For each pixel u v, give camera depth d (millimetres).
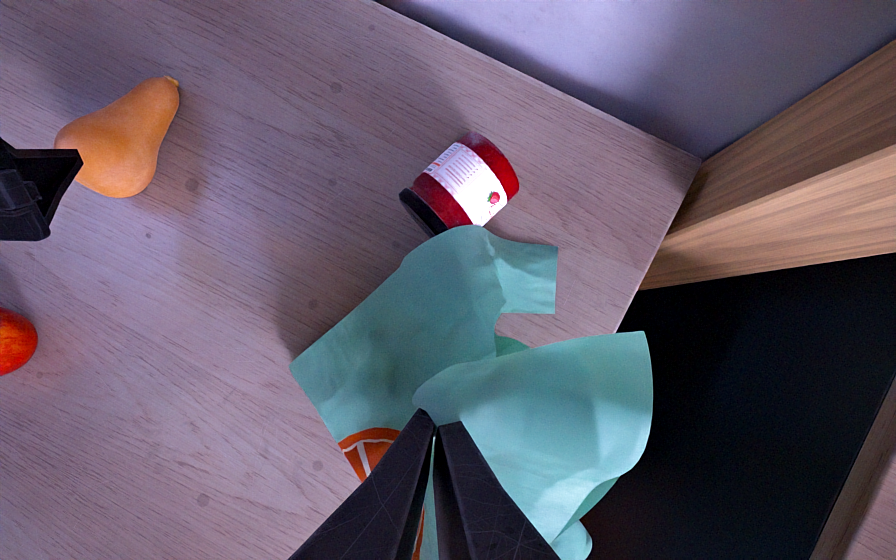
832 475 332
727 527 401
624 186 360
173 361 364
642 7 294
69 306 371
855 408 342
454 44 375
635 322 856
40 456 363
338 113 375
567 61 383
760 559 354
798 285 472
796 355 425
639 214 358
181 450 359
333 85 377
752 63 293
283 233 369
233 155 376
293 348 361
